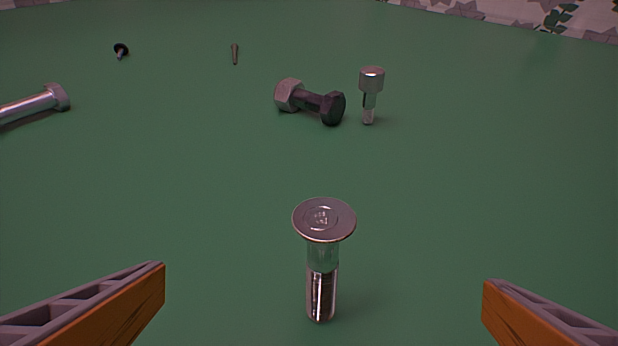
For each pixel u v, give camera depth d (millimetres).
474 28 481
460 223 198
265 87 335
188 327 150
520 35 458
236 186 222
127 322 92
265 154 249
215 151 252
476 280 169
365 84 259
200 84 339
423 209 206
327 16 527
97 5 569
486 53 407
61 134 268
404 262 177
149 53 403
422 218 201
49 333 67
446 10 537
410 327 150
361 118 289
